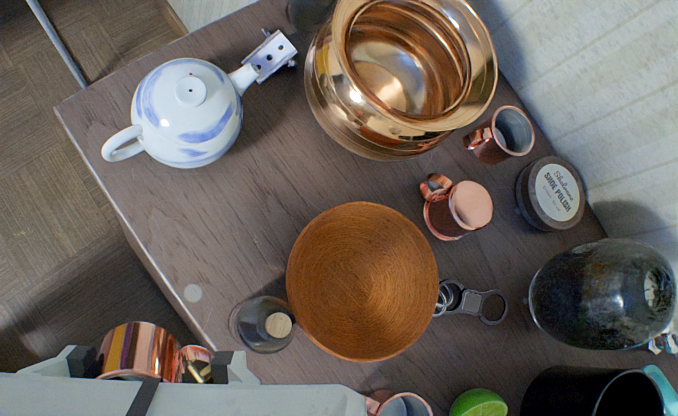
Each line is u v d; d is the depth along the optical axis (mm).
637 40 399
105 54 1183
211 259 399
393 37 473
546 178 499
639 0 376
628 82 429
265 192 425
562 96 499
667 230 480
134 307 1096
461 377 451
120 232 1118
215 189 412
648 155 454
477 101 387
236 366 231
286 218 427
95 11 1193
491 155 485
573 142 521
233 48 441
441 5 402
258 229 417
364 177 458
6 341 983
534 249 506
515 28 496
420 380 437
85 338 1045
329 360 414
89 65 1164
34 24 1133
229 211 412
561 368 468
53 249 1058
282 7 466
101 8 1200
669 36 373
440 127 367
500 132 519
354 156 459
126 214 384
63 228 1075
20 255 1030
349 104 377
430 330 450
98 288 1077
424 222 470
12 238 1030
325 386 200
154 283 1122
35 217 1057
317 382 407
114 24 1205
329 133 415
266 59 437
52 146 1099
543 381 461
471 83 397
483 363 461
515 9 482
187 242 396
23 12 1128
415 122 363
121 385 193
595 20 420
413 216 467
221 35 440
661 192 463
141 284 1111
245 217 415
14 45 1107
